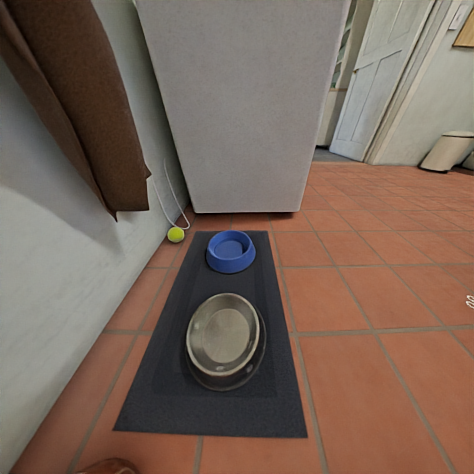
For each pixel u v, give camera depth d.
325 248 0.542
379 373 0.263
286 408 0.226
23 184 0.208
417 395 0.236
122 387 0.254
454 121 1.324
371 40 1.455
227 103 0.419
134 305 0.380
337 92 2.088
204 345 0.293
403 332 0.315
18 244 0.203
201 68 0.368
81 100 0.193
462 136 1.290
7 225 0.193
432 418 0.215
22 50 0.134
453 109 1.263
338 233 0.612
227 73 0.375
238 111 0.432
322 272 0.456
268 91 0.400
